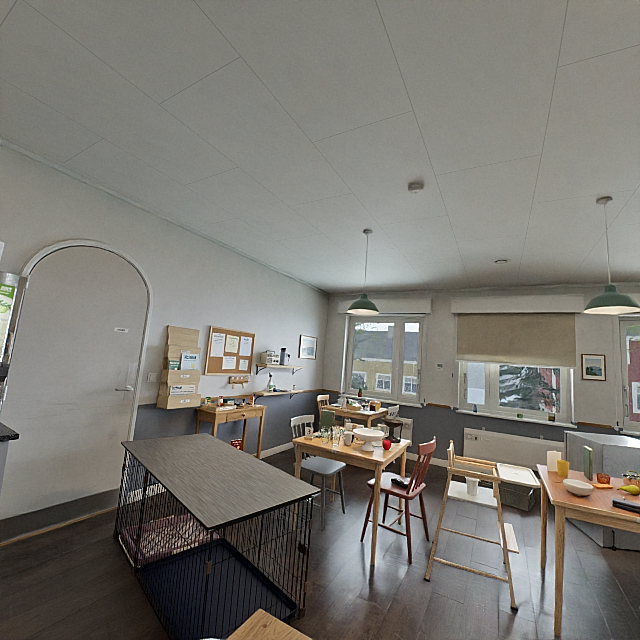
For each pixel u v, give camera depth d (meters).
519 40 1.139
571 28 1.073
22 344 2.075
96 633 1.417
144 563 1.916
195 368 3.236
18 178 2.054
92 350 2.461
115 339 2.616
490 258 3.429
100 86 1.507
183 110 1.640
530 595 1.921
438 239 3.049
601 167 1.790
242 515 1.400
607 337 3.827
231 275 3.794
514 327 4.331
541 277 3.920
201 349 3.409
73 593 1.639
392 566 2.148
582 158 1.735
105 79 1.464
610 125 1.481
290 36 1.208
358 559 2.203
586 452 2.124
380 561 2.197
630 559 2.357
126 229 2.703
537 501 3.445
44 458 2.174
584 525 2.771
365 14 1.105
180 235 3.176
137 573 1.856
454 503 3.270
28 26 1.208
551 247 2.989
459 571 2.135
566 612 1.780
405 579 2.020
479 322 4.566
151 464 1.907
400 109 1.527
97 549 2.034
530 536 2.666
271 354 4.276
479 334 4.539
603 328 3.862
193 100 1.568
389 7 1.074
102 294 2.526
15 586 1.628
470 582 2.024
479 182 2.067
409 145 1.778
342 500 2.888
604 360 3.790
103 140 1.928
